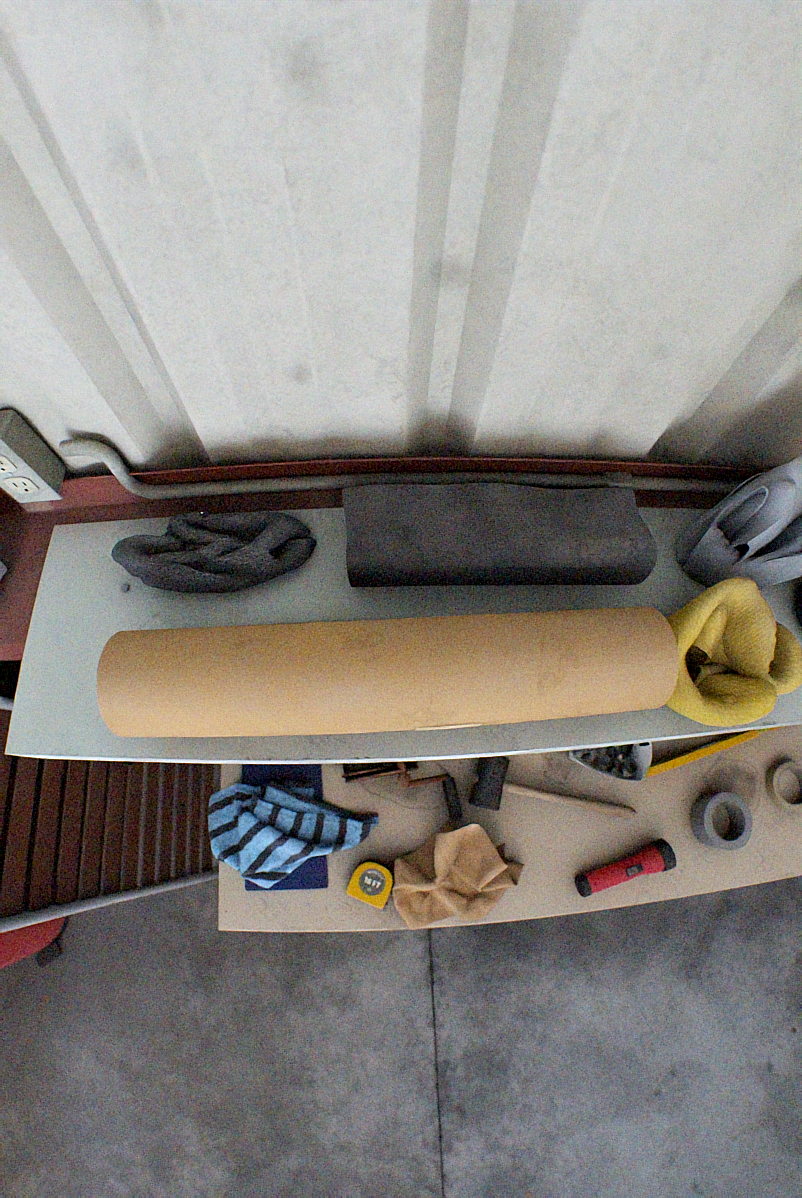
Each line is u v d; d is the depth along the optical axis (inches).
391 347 15.39
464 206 11.95
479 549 19.37
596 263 12.62
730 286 12.90
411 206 10.95
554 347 15.51
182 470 20.04
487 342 15.63
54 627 20.28
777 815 33.38
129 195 10.08
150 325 13.74
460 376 17.97
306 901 30.99
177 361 15.22
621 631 16.47
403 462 21.39
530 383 17.09
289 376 16.35
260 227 11.23
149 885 42.47
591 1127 47.18
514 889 31.57
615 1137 46.72
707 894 57.45
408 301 13.70
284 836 30.65
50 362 14.55
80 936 53.67
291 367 15.96
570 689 16.08
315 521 22.52
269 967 53.66
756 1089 48.34
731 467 21.05
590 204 10.86
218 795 33.24
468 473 21.90
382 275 12.82
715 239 11.71
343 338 15.04
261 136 9.22
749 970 53.71
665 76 8.34
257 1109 47.38
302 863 31.79
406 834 32.90
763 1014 51.64
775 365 16.01
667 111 8.94
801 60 7.81
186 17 7.19
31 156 9.77
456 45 8.38
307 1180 44.65
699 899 57.23
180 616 20.66
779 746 35.42
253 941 54.75
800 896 57.08
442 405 19.81
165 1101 47.15
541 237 11.75
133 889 40.04
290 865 31.28
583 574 19.73
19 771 32.40
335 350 15.60
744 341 16.20
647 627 16.59
